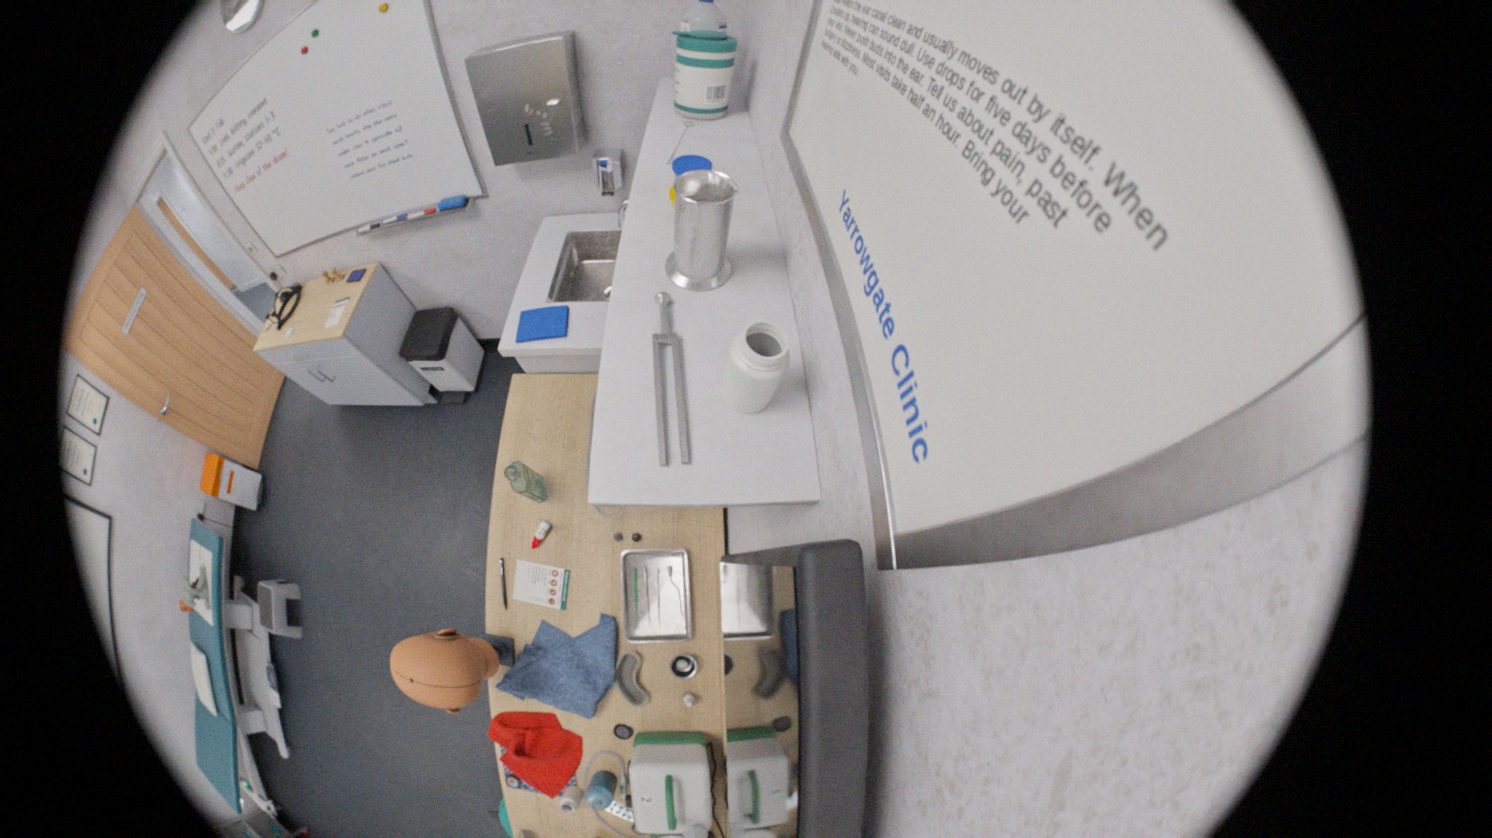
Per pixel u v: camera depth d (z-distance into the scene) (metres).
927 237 0.148
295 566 1.141
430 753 0.929
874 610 0.202
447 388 1.662
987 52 0.075
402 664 0.389
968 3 0.069
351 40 0.310
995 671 0.096
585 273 1.203
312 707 0.780
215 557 0.588
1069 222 0.070
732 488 0.303
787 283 0.403
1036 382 0.093
